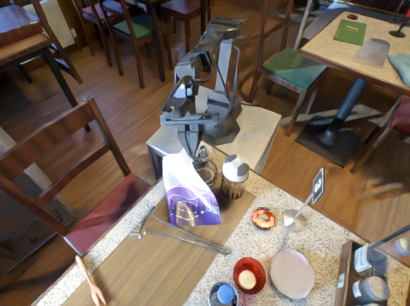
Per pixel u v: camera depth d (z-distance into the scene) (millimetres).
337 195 1506
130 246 591
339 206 1458
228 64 841
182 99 481
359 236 604
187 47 2444
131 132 1873
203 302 515
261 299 518
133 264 564
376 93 2169
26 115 2017
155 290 529
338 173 1612
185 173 640
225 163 587
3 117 2004
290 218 628
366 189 1532
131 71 2425
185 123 563
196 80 512
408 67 1079
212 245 592
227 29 679
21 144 666
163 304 512
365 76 1074
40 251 1302
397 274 547
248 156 958
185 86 520
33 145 697
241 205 660
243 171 571
